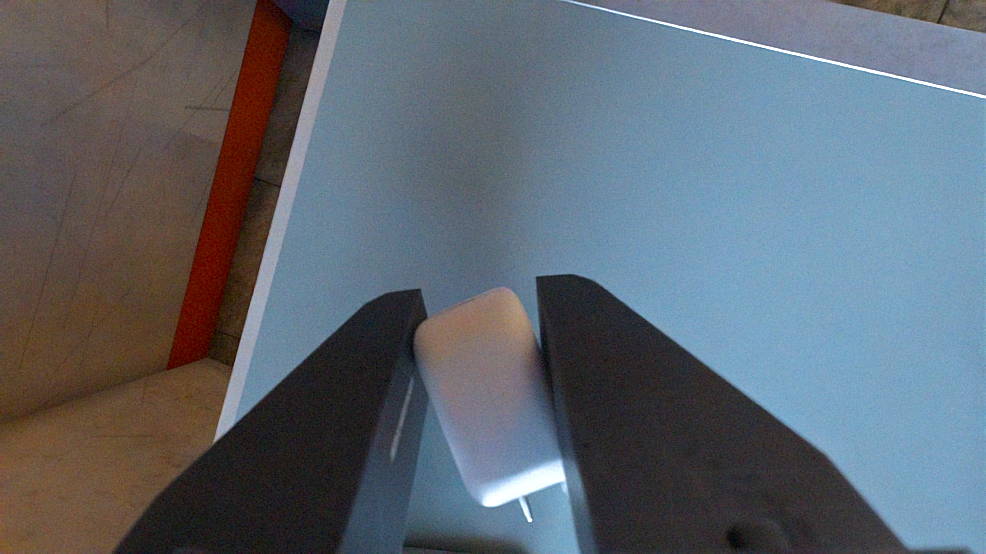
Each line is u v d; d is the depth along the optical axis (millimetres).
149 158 579
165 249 651
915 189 146
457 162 170
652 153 158
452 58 168
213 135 669
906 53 143
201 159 662
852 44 146
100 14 472
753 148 153
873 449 152
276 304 186
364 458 61
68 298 536
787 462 52
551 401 85
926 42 142
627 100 158
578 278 102
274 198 780
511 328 85
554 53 162
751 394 157
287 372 187
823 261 151
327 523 53
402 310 99
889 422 151
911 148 145
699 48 154
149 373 700
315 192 180
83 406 581
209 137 663
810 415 155
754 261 155
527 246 167
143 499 466
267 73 734
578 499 59
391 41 171
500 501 87
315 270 182
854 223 149
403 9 170
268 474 61
